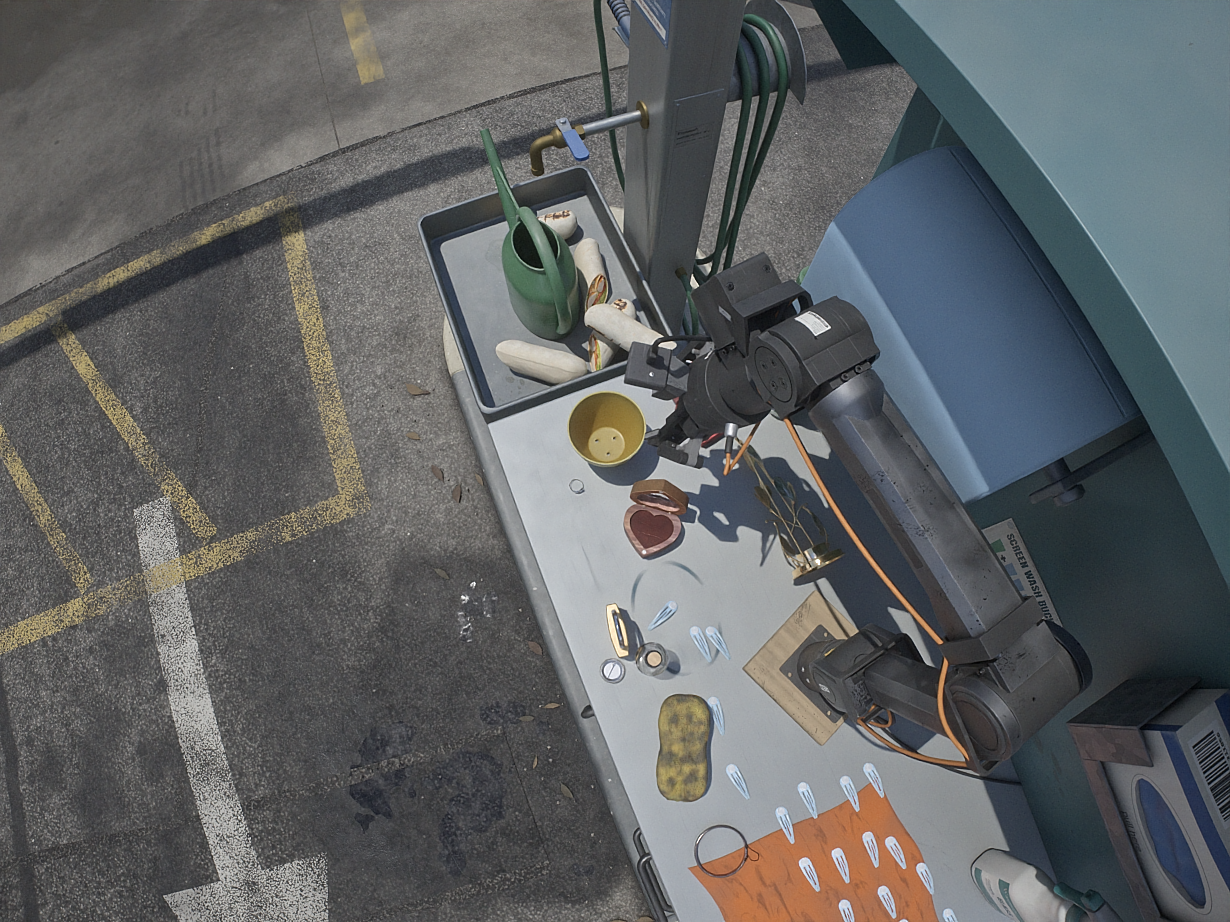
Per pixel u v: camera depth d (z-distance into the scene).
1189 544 0.409
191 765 1.568
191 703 1.622
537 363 1.378
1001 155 0.238
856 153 2.226
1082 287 0.224
